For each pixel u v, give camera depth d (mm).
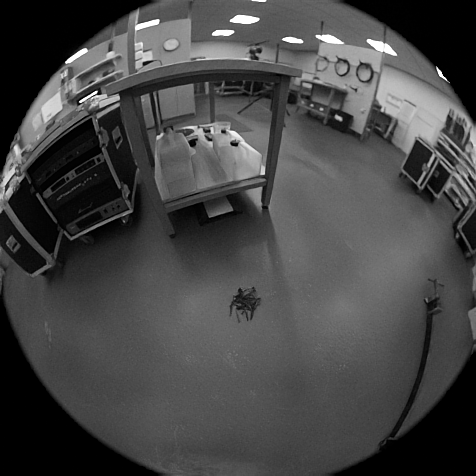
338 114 2129
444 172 1008
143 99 1573
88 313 517
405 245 873
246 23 1696
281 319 618
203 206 911
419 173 1219
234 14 1149
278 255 798
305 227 910
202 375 464
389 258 804
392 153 2352
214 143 875
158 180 771
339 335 565
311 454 187
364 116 1937
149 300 624
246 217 931
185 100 2000
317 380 452
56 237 565
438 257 812
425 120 1774
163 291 657
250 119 2184
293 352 534
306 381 454
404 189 1402
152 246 789
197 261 758
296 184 1149
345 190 1171
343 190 1167
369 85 1440
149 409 319
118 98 502
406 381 326
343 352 516
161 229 857
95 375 334
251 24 1759
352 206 1059
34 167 246
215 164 860
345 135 2273
